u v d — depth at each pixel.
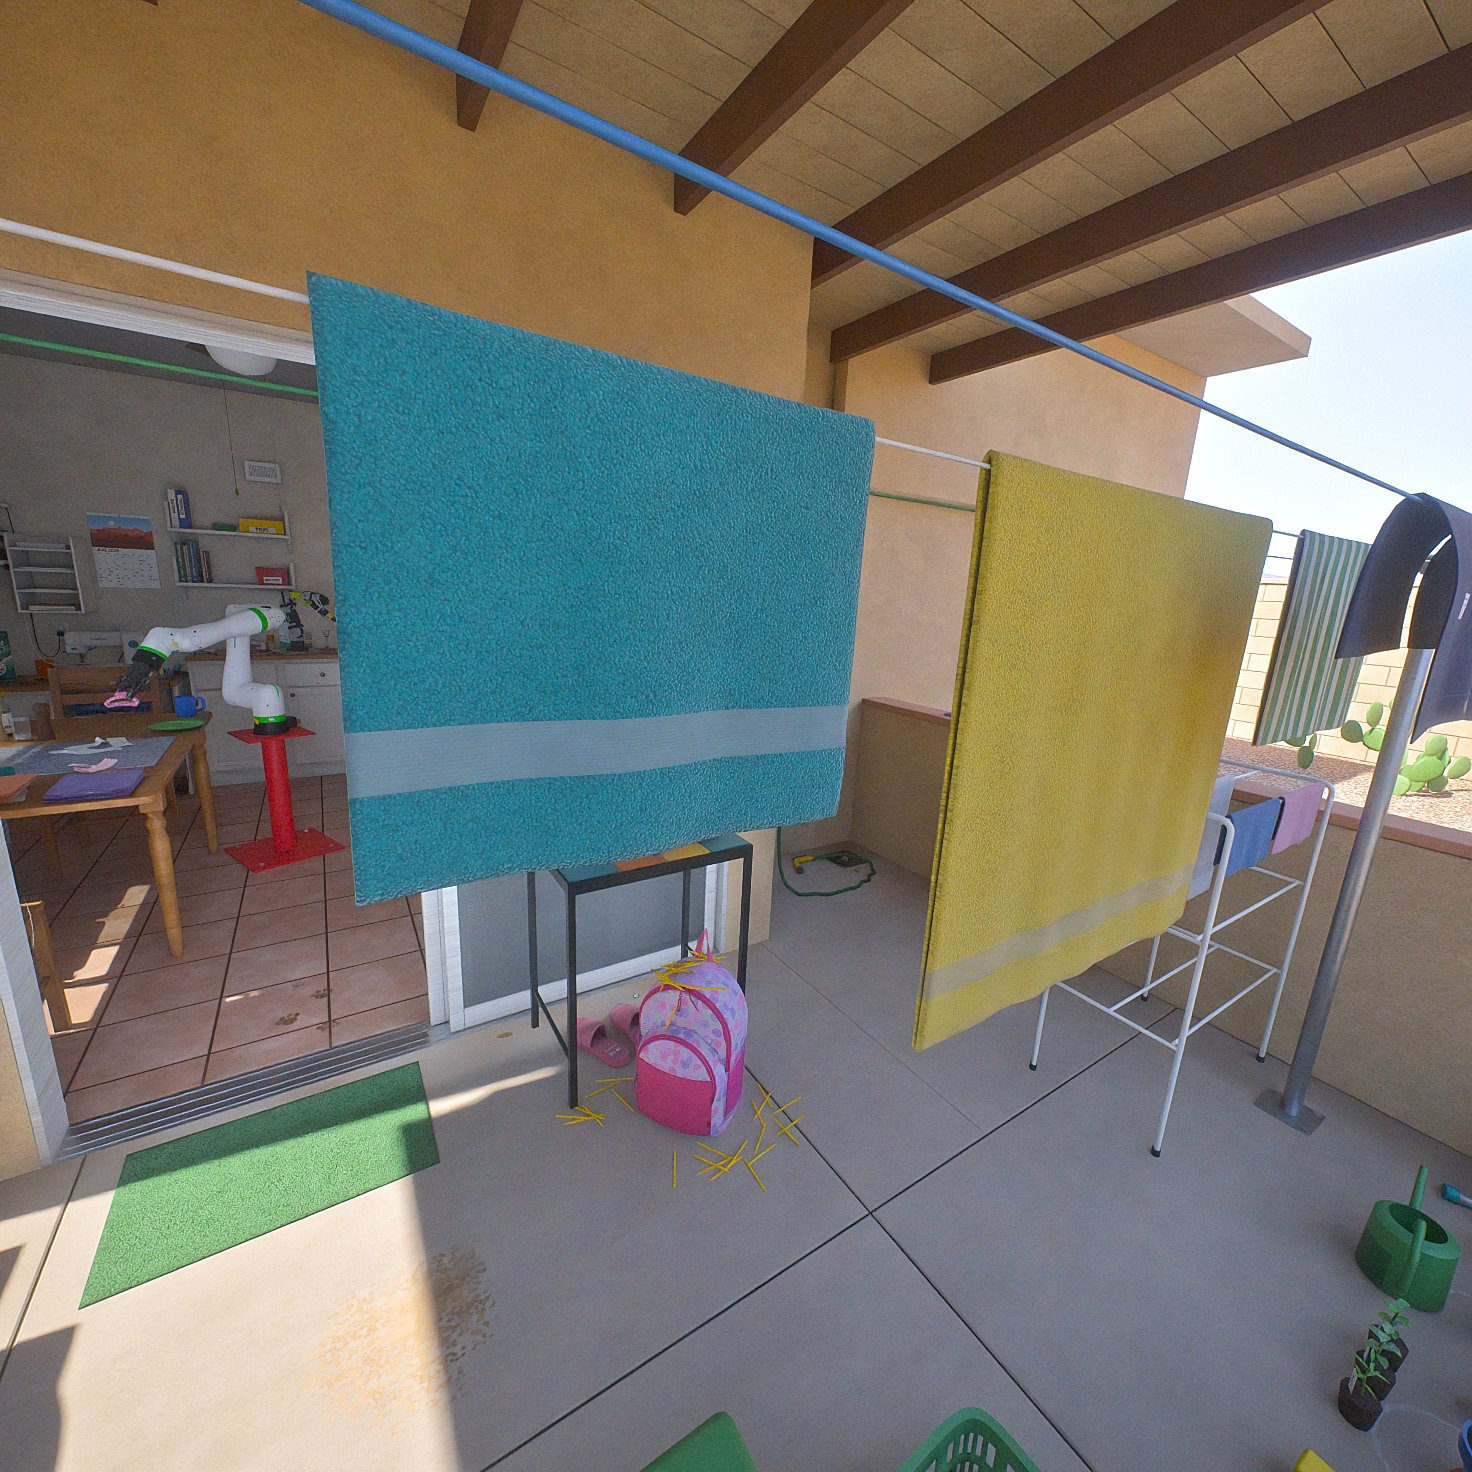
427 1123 1.790
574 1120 1.829
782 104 1.491
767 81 1.529
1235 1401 1.255
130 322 1.437
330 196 1.514
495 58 1.398
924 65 1.535
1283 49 1.443
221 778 4.403
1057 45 1.462
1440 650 0.753
